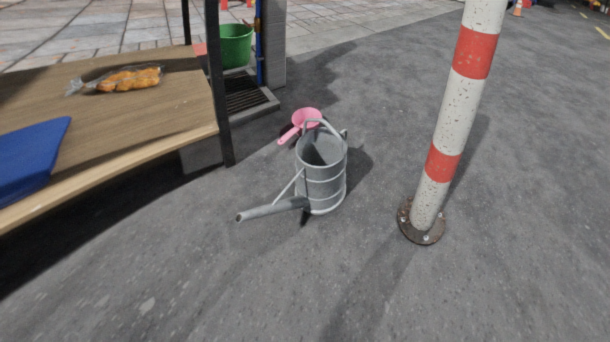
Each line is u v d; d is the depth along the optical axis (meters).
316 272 0.458
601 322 0.461
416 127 1.076
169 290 0.418
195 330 0.385
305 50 1.735
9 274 0.454
